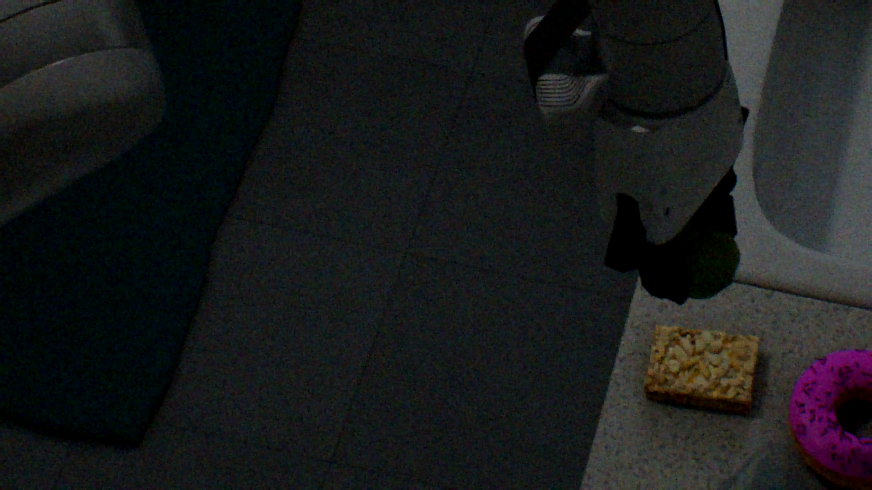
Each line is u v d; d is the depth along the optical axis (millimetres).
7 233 2653
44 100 1023
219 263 2626
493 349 2541
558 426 2472
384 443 2460
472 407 2490
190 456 2453
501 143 2742
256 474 2436
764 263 1601
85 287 2597
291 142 2747
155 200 2683
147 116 1048
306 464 2444
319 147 2742
